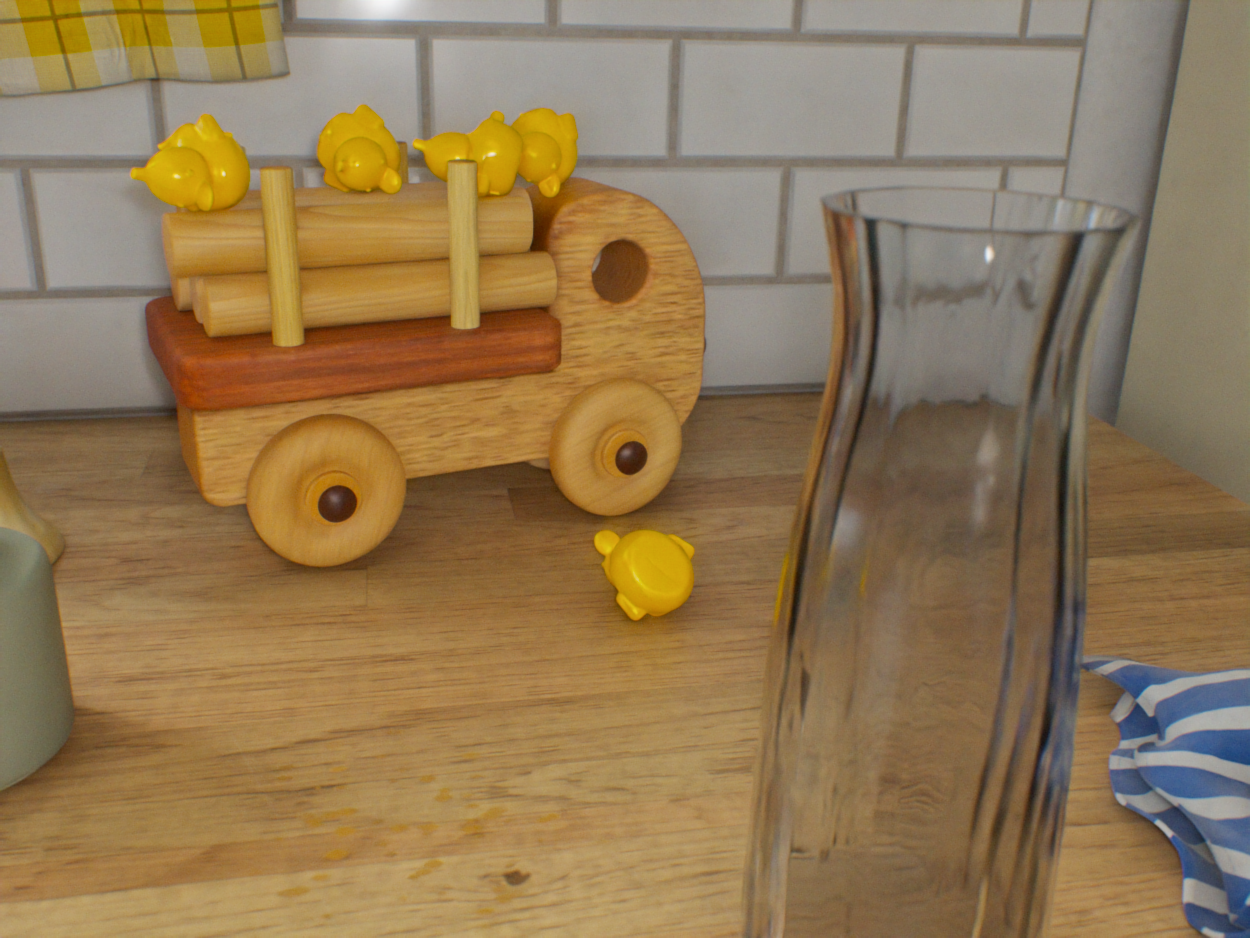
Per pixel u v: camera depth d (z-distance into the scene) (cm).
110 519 59.6
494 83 71.1
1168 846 37.9
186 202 47.7
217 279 49.4
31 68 60.6
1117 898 35.6
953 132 77.6
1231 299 73.3
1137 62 78.8
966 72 76.3
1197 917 34.2
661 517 61.4
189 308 54.1
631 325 59.7
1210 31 74.1
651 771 41.0
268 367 48.9
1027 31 76.4
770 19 72.9
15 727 38.5
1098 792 40.5
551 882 35.7
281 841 37.2
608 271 62.6
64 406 73.0
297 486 52.7
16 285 70.0
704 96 73.7
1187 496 65.7
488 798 39.4
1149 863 37.1
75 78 61.0
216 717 43.5
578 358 58.9
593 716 44.1
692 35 72.6
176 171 46.8
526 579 54.5
